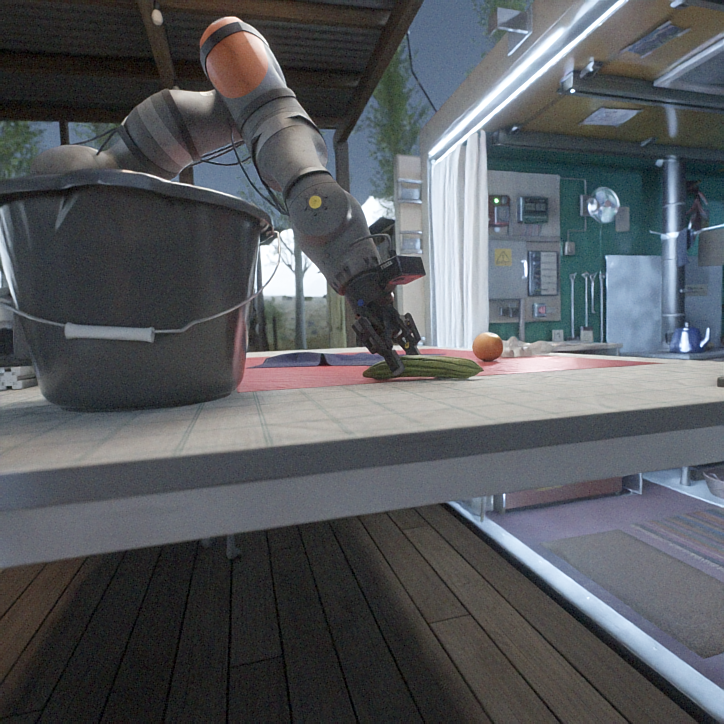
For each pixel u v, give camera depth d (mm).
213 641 1354
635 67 1728
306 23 2460
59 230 458
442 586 1600
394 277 701
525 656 1247
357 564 1771
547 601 1491
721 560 1703
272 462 335
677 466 454
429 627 1398
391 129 12560
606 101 1986
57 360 496
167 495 325
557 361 992
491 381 680
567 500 2303
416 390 610
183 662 1271
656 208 2912
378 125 12570
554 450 413
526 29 1566
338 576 1690
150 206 463
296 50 2849
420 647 1296
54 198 451
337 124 3773
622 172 2821
